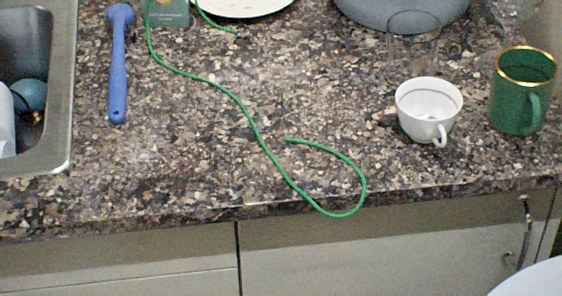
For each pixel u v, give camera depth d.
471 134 1.236
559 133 1.236
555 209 1.299
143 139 1.236
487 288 1.414
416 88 1.235
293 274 1.326
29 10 1.467
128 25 1.394
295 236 1.266
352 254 1.311
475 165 1.194
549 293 1.073
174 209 1.144
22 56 1.522
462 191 1.184
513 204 1.279
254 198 1.156
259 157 1.209
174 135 1.241
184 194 1.162
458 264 1.361
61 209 1.146
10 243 1.142
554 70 1.194
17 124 1.527
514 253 1.359
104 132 1.247
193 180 1.180
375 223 1.269
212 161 1.204
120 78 1.297
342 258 1.314
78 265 1.250
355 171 1.188
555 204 1.291
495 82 1.199
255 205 1.151
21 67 1.536
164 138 1.237
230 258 1.282
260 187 1.169
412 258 1.336
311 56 1.362
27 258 1.226
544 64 1.217
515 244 1.344
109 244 1.228
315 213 1.238
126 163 1.203
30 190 1.170
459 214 1.279
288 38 1.394
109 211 1.142
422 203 1.252
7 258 1.221
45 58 1.525
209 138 1.236
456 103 1.212
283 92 1.303
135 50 1.377
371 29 1.409
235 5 1.451
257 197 1.157
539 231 1.330
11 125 1.418
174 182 1.177
